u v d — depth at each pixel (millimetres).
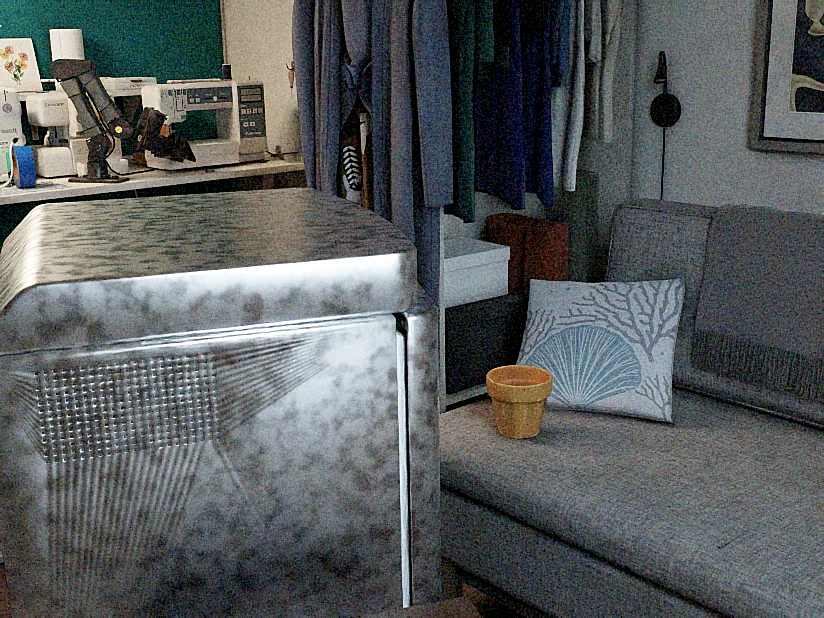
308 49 2475
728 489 1876
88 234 1612
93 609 1400
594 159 2872
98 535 1377
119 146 3522
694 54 2602
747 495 1852
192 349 1357
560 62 2409
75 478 1347
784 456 2033
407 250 1451
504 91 2358
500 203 2912
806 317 2115
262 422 1415
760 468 1976
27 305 1286
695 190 2676
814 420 2146
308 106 2498
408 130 2244
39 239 1582
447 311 2514
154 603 1428
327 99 2443
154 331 1348
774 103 2422
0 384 1285
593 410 2262
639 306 2319
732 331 2247
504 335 2616
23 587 1360
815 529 1723
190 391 1384
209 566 1442
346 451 1469
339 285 1419
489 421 2244
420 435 1505
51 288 1291
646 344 2260
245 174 3565
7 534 1335
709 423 2208
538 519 1921
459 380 2531
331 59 2419
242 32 4190
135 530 1392
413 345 1464
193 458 1395
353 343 1432
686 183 2693
